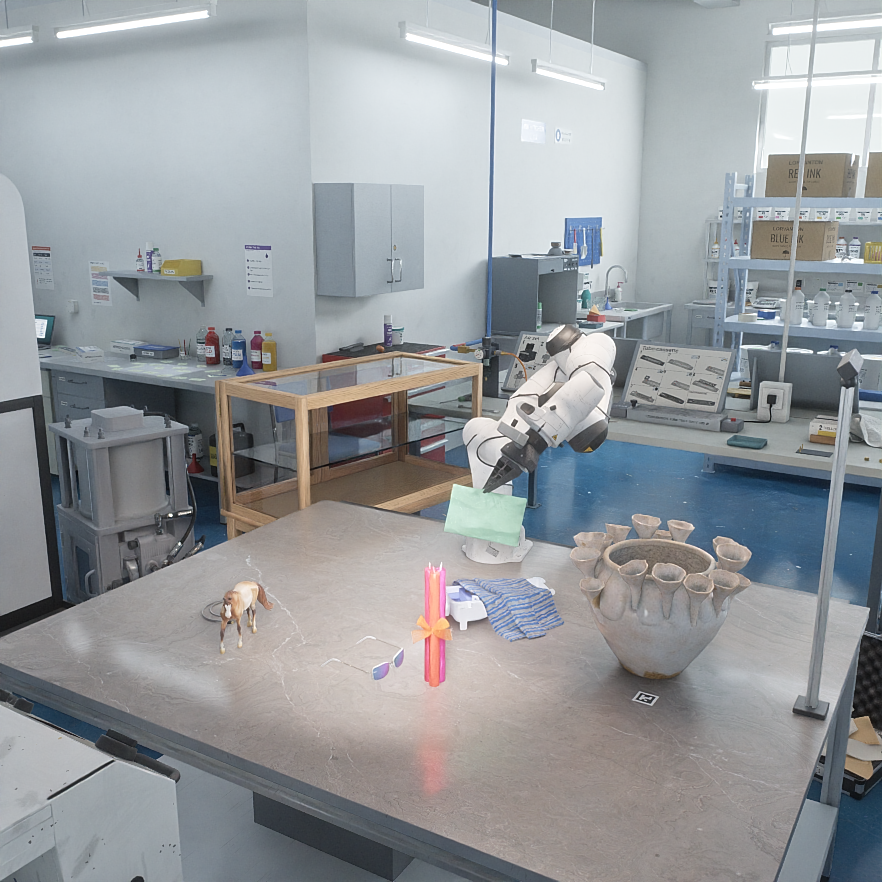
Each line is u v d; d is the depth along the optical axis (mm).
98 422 3855
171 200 5818
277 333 5575
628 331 8511
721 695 1917
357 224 5158
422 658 2068
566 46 7587
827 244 5797
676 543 2064
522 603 2200
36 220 6565
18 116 6439
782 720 1824
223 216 5613
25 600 3532
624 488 5966
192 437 5885
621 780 1632
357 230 5165
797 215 3864
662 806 1561
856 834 2686
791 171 5736
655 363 4272
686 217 9189
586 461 6589
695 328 9368
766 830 1502
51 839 1250
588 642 2147
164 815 1424
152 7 4743
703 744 1742
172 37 5538
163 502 3976
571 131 7868
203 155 5599
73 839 1282
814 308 5871
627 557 2104
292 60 5108
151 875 1418
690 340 8742
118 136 5953
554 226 7848
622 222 9088
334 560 2633
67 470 3997
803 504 5662
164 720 1814
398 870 2172
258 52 5220
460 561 2631
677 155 9111
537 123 7341
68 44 6026
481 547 2619
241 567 2579
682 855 1443
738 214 8697
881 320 5879
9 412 3369
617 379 4678
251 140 5377
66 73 6092
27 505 3484
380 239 5355
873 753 2934
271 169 5342
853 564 4716
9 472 3402
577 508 5569
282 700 1890
